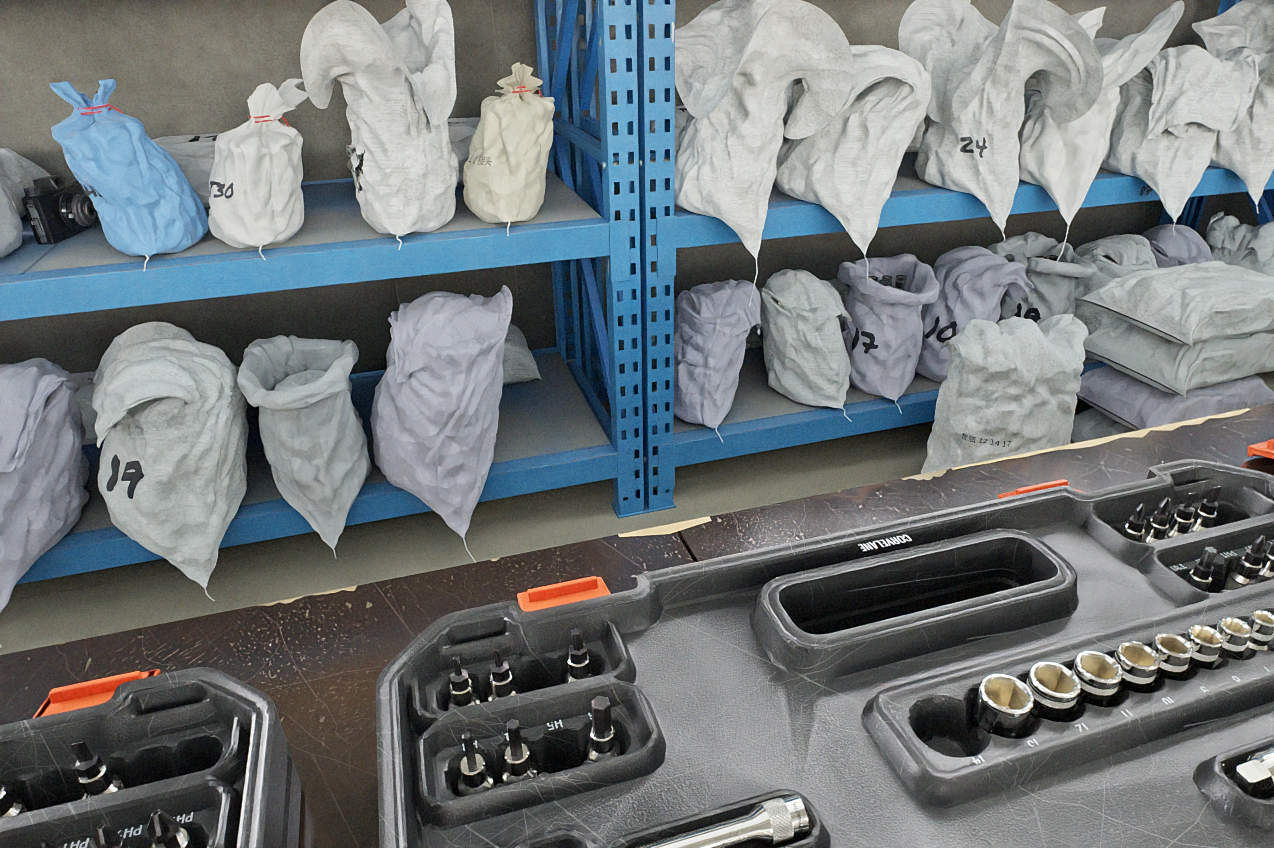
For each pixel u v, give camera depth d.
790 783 0.269
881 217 1.620
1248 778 0.255
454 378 1.444
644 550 0.433
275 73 1.787
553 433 1.762
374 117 1.305
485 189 1.415
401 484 1.532
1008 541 0.367
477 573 0.418
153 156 1.278
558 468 1.655
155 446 1.325
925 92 1.486
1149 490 0.398
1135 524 0.381
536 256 1.440
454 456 1.484
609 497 1.826
